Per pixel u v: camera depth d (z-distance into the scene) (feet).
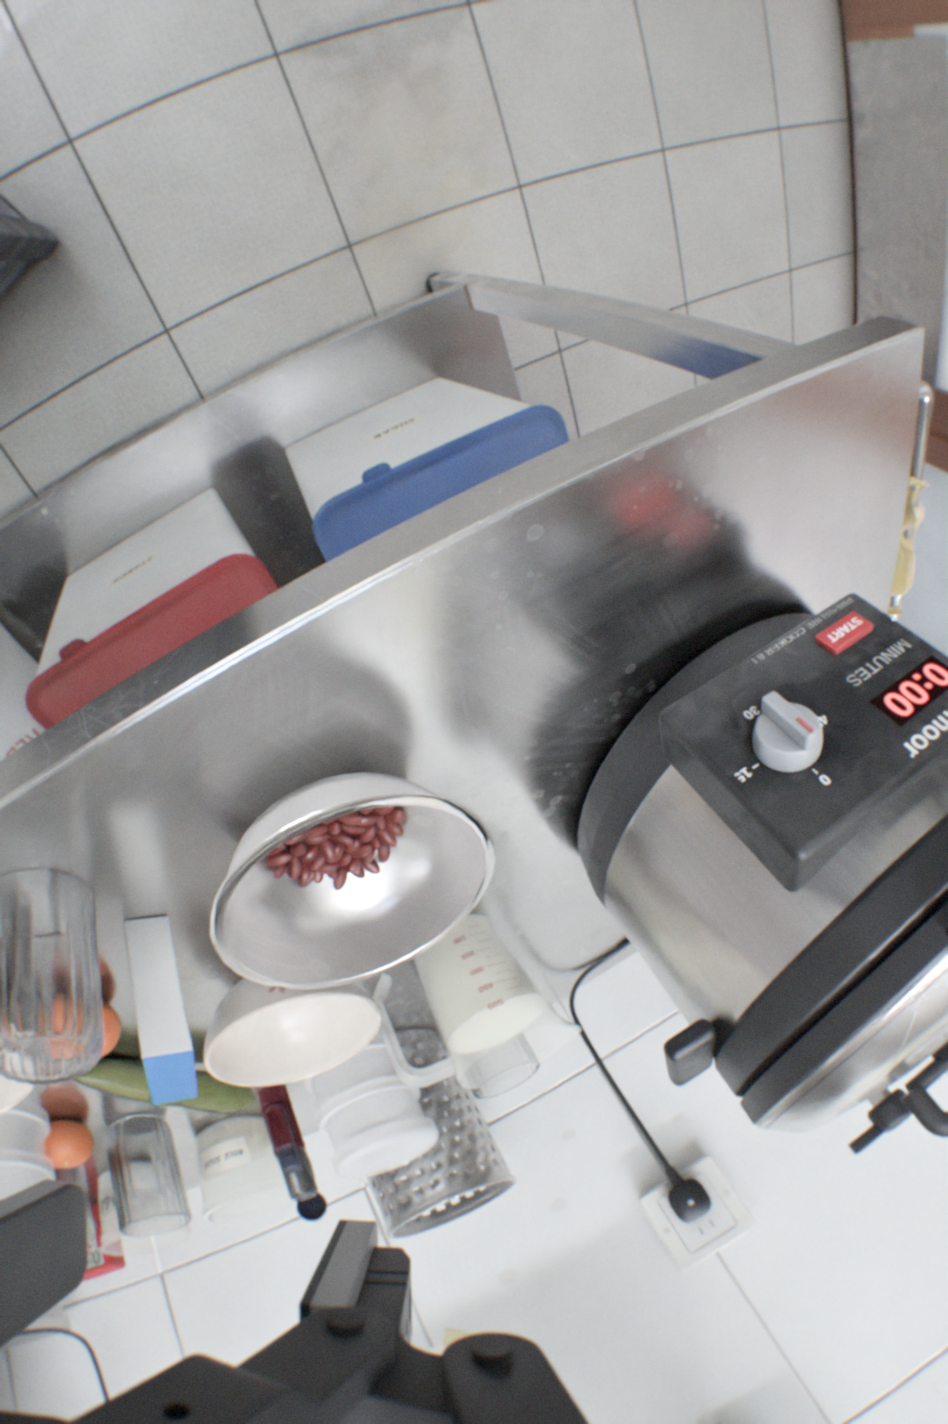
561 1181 2.000
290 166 2.464
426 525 1.088
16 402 2.554
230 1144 1.841
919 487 1.587
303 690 1.088
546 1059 2.306
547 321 2.269
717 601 1.419
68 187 2.107
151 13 1.784
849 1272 1.547
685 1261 1.655
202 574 2.023
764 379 1.154
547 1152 2.079
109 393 2.748
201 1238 2.093
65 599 2.459
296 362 2.599
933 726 1.066
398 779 1.143
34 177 2.012
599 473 1.083
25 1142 1.550
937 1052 1.141
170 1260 2.046
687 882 1.270
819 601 1.603
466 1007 1.519
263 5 1.940
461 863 1.306
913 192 3.223
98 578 2.469
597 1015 2.368
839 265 4.001
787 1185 1.788
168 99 2.055
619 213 3.225
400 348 2.755
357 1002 1.541
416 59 2.337
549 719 1.406
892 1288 1.470
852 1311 1.465
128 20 1.765
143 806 1.075
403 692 1.187
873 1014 0.924
